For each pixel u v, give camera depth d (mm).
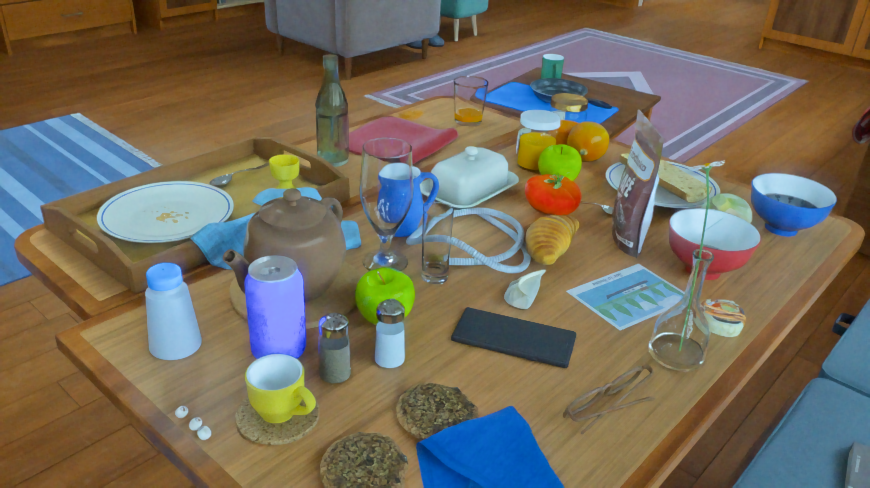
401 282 926
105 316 947
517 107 2539
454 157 1277
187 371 863
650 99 2689
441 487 731
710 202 1161
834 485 1119
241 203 1208
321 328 818
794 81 4440
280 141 1319
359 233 1159
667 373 901
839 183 3202
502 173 1295
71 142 3186
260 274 831
